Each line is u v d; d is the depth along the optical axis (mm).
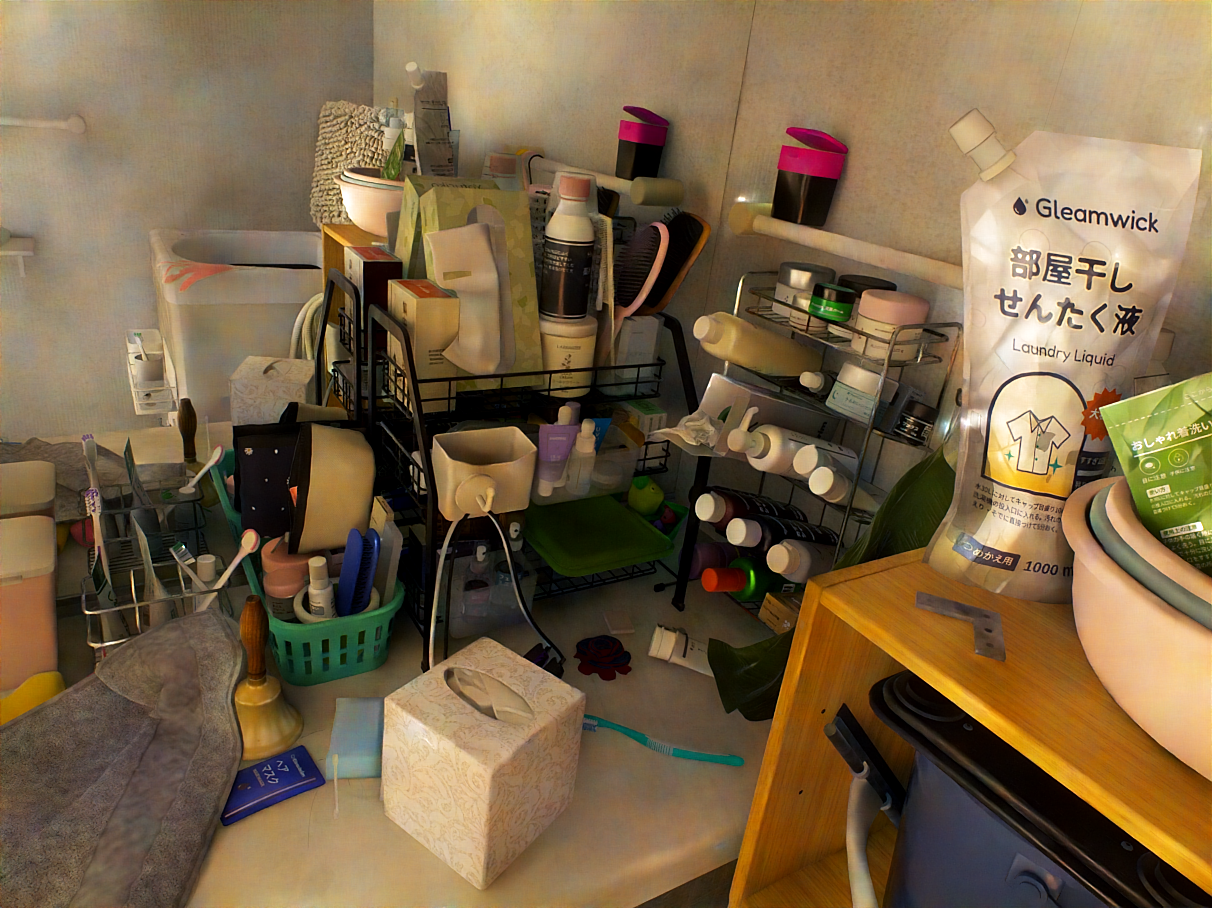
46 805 701
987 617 608
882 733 775
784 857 774
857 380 870
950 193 878
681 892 817
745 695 936
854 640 681
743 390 1011
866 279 922
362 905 664
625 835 757
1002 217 562
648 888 740
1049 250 556
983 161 556
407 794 713
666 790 812
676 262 1021
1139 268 550
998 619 603
